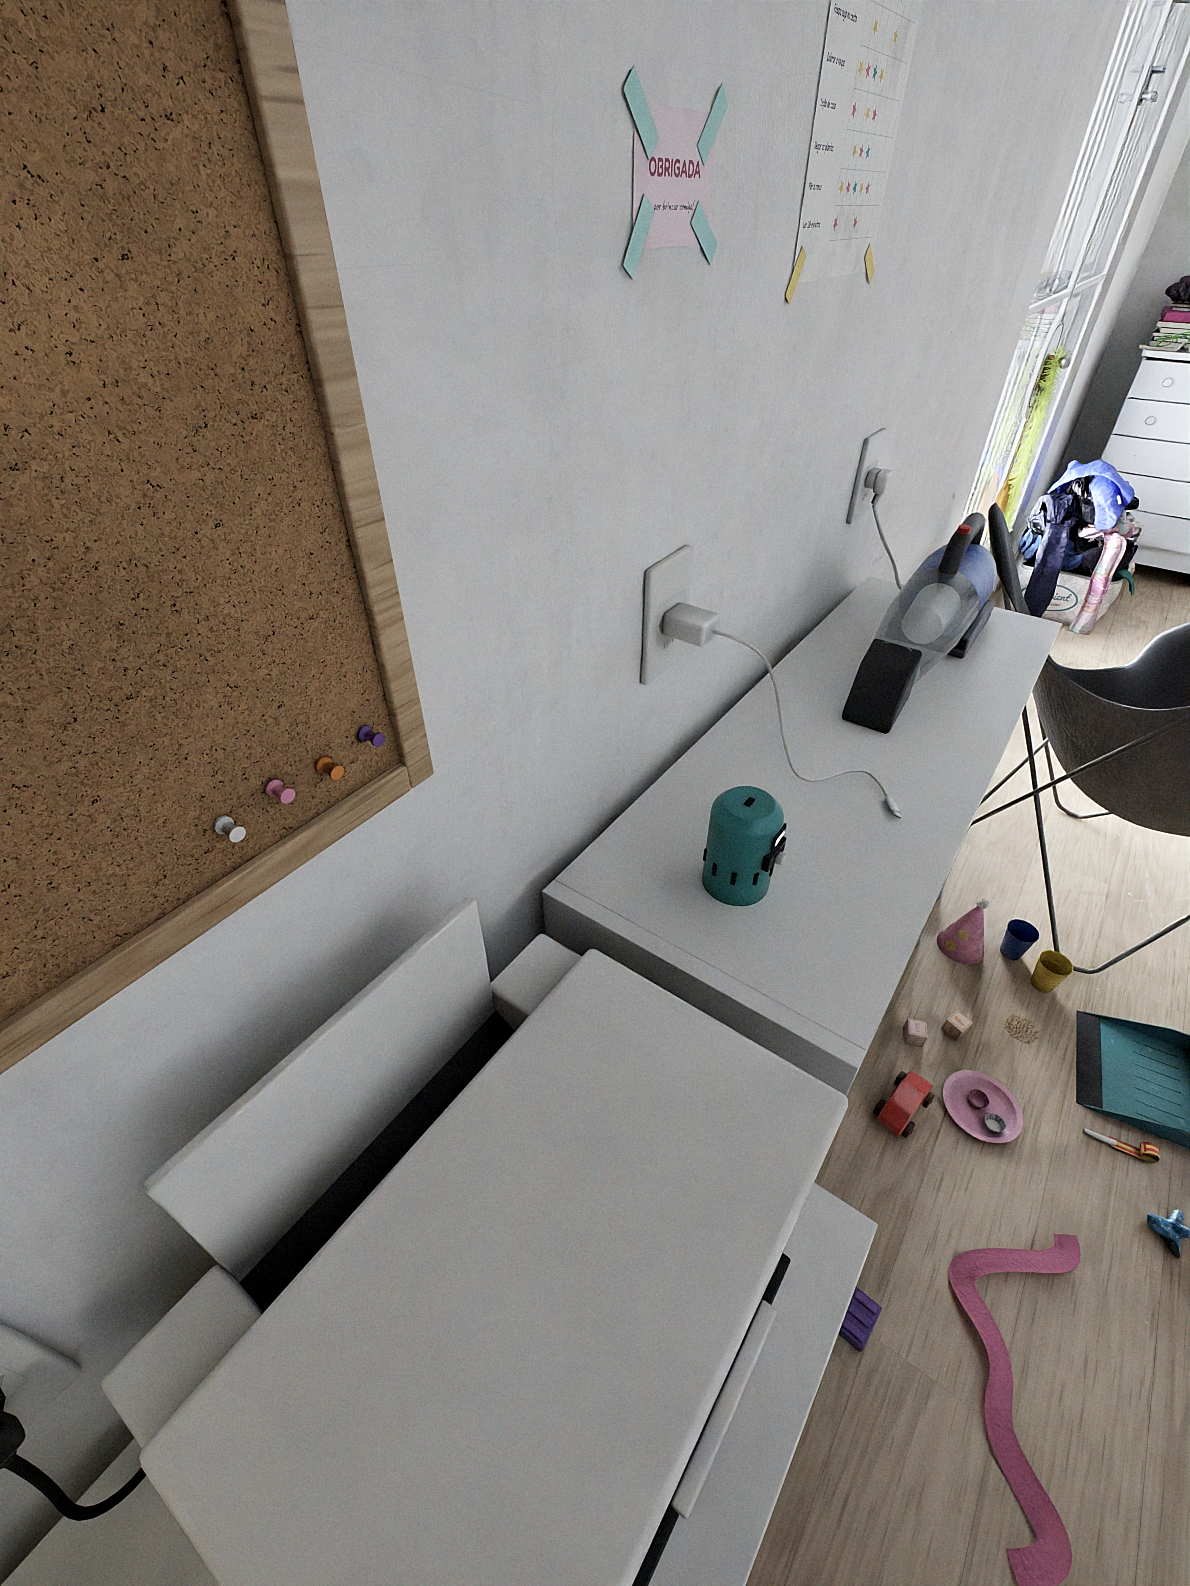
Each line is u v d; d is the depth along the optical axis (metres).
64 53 0.209
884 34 0.617
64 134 0.216
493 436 0.423
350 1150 0.482
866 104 0.637
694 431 0.608
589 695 0.629
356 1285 0.393
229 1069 0.441
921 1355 1.123
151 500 0.272
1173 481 3.152
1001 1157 1.356
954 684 0.933
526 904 0.680
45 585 0.255
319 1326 0.378
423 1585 0.308
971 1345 1.133
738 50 0.473
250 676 0.334
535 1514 0.324
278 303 0.283
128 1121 0.392
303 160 0.266
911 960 1.708
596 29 0.376
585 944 0.656
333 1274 0.397
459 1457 0.339
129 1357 0.385
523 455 0.450
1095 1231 1.259
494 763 0.550
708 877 0.640
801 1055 0.550
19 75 0.204
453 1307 0.385
